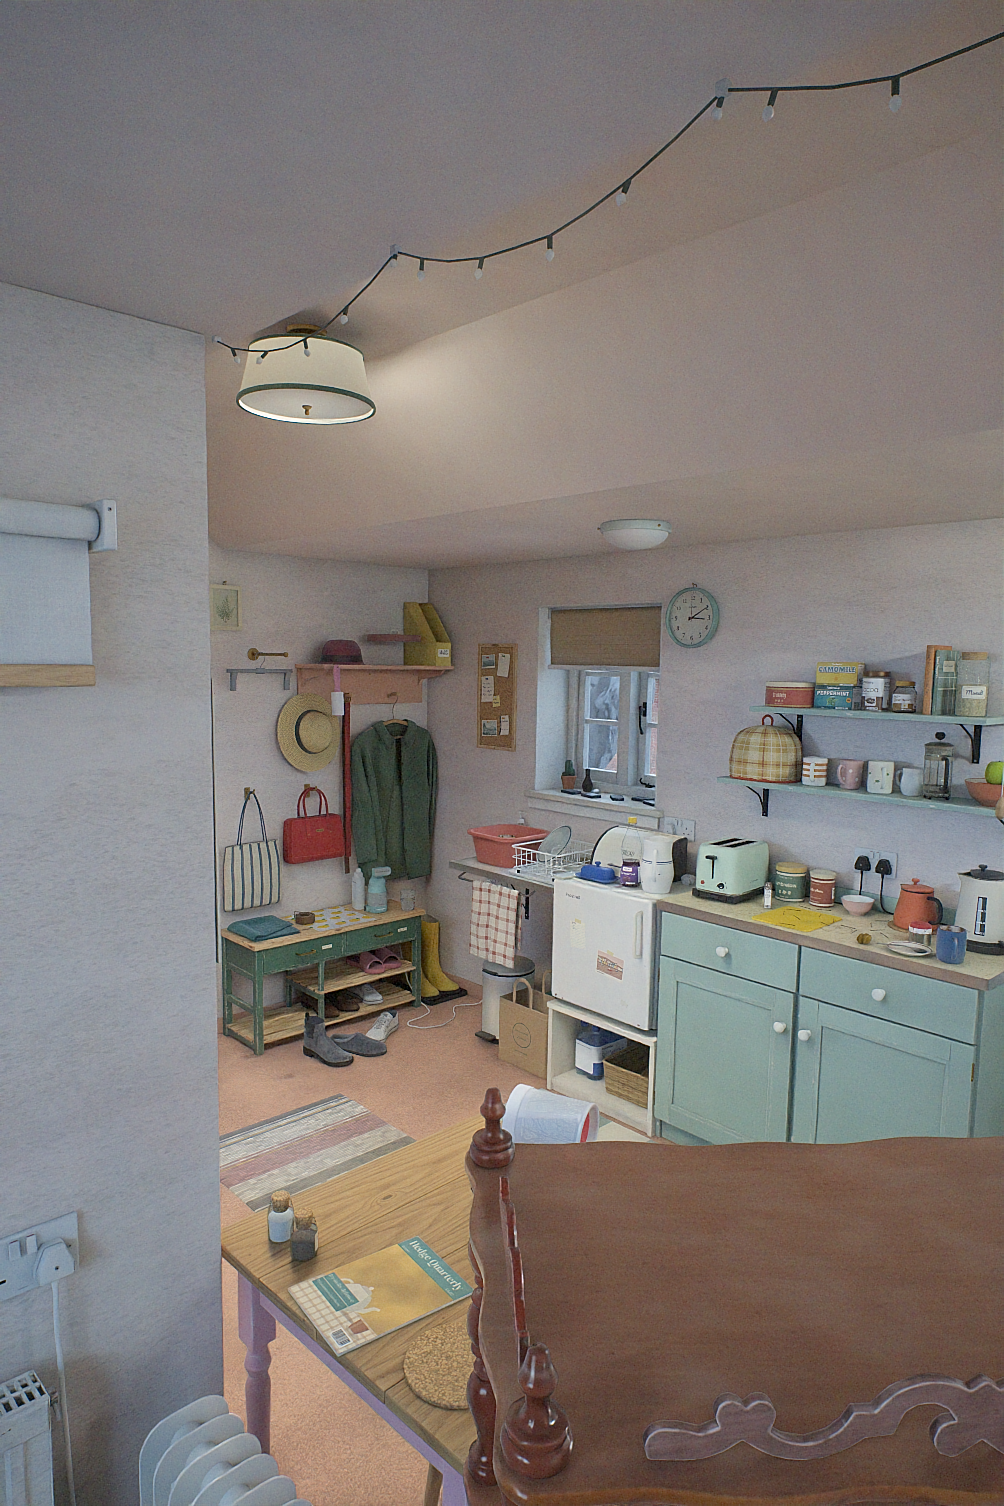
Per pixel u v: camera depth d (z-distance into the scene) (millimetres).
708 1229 866
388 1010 4694
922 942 2880
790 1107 3076
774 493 2582
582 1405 651
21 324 1211
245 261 1121
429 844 5046
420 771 4937
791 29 696
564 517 3078
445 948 5064
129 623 1341
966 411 1852
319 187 942
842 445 2063
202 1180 1503
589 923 3631
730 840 3532
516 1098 1872
